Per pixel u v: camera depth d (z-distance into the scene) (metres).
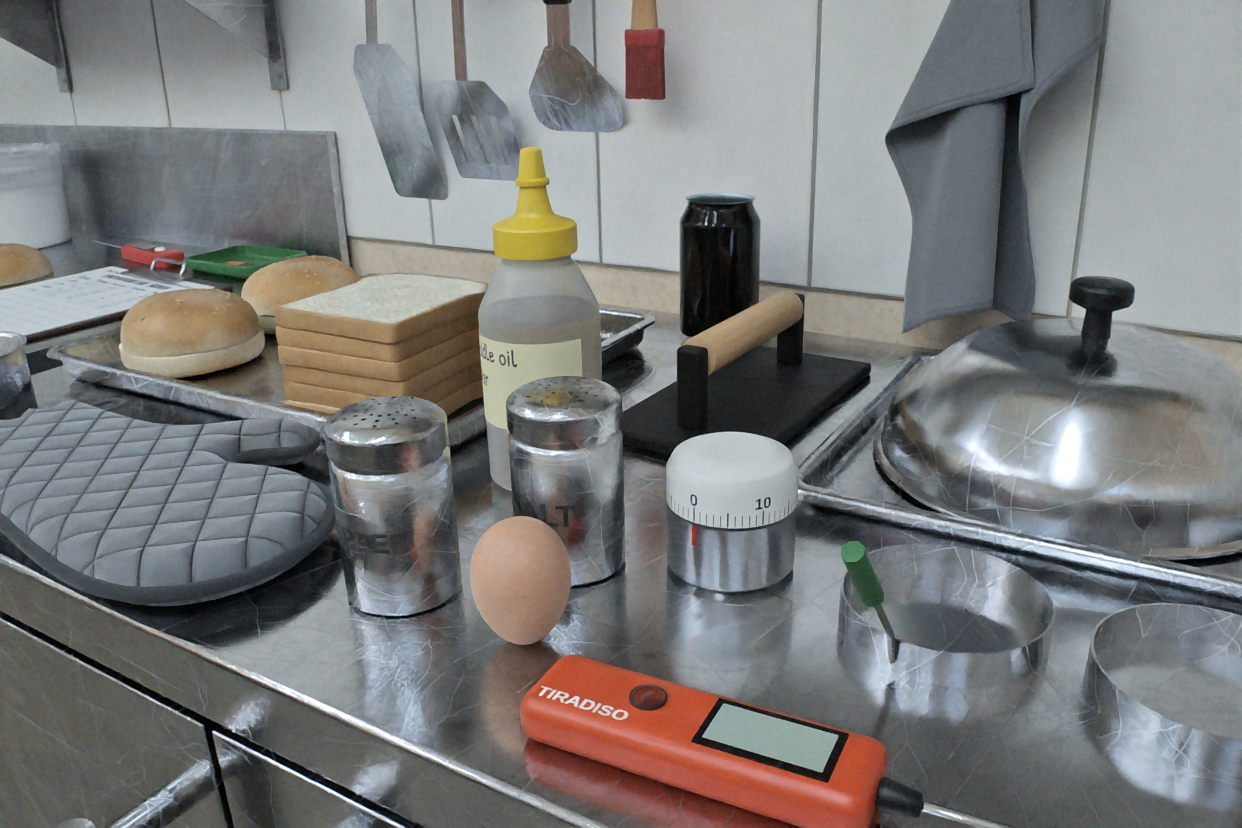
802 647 0.417
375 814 0.390
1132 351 0.532
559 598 0.404
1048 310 0.773
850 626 0.417
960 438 0.519
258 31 1.078
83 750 0.523
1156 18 0.672
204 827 0.475
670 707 0.350
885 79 0.781
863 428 0.624
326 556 0.498
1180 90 0.679
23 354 0.678
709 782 0.327
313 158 1.111
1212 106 0.672
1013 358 0.538
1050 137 0.732
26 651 0.520
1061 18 0.660
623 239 0.953
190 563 0.444
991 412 0.516
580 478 0.446
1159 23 0.672
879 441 0.602
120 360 0.808
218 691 0.423
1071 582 0.459
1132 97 0.696
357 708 0.384
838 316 0.873
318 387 0.651
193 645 0.426
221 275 1.101
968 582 0.462
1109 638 0.409
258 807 0.439
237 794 0.445
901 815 0.316
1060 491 0.480
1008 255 0.770
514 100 0.966
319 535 0.485
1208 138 0.679
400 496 0.423
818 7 0.791
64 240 1.318
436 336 0.644
